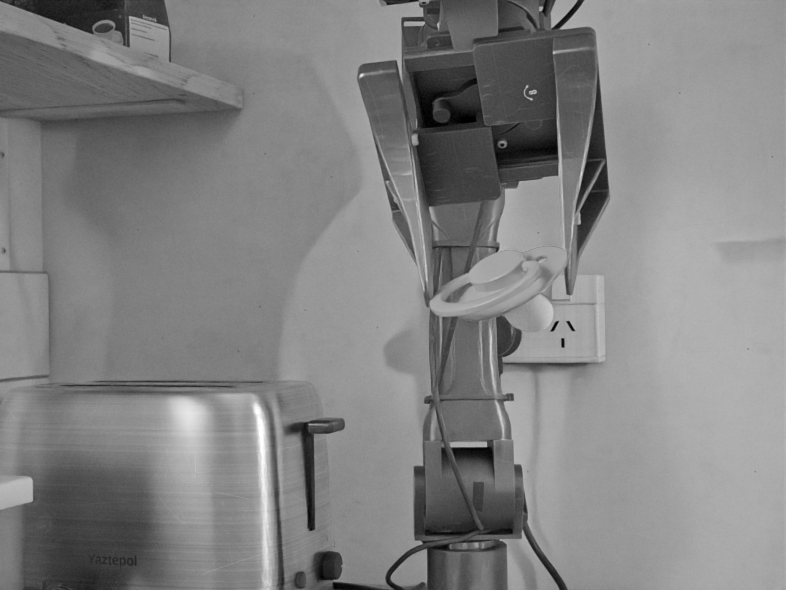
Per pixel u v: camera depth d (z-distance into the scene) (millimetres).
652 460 1144
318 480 1109
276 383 1119
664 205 1141
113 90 1141
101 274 1309
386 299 1218
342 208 1232
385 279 1219
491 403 1000
